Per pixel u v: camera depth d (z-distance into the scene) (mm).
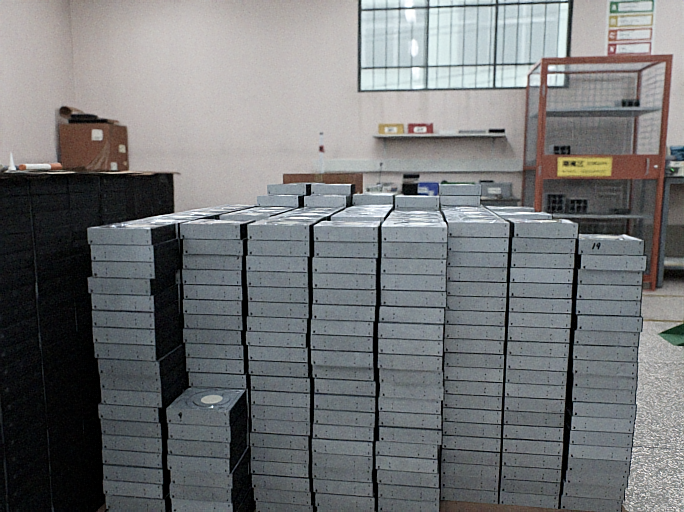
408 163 5691
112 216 1737
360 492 1614
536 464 1684
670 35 5237
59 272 1484
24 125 5379
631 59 4619
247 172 5989
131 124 6102
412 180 5144
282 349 1587
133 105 6070
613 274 1589
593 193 5521
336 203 2267
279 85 5817
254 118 5901
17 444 1347
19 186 1335
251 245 1547
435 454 1564
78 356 1578
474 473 1711
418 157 5714
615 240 1566
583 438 1647
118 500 1544
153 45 5950
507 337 1645
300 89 5792
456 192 2351
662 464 1971
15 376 1336
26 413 1377
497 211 2194
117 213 1765
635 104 4879
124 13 5949
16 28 5248
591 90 5398
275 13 5725
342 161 5784
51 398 1465
